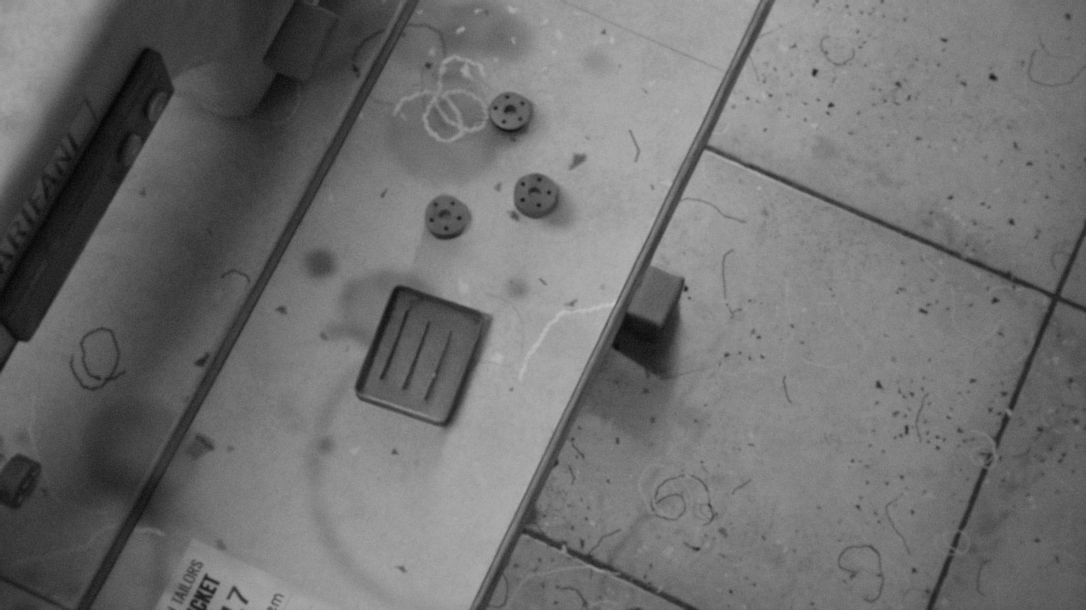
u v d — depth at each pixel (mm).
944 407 1733
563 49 998
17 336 776
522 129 984
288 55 917
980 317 1759
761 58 1832
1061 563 1693
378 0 1003
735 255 1772
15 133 723
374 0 1003
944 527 1700
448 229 958
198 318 949
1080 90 1828
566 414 940
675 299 1702
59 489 922
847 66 1831
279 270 959
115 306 950
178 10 804
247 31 900
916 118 1817
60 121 737
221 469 928
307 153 976
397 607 910
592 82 993
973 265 1774
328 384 942
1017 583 1687
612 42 1000
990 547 1696
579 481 1706
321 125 981
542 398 942
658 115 988
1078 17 1850
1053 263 1776
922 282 1768
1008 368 1745
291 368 944
